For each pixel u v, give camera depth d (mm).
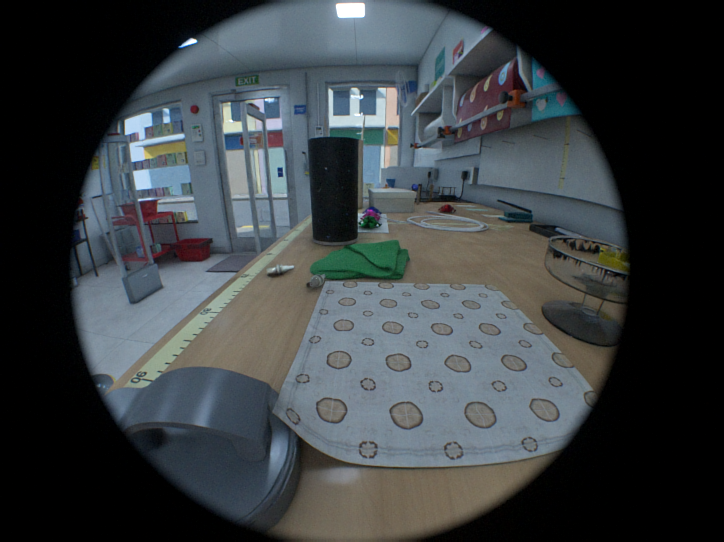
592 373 158
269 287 312
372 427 135
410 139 2750
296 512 93
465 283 320
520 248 474
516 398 148
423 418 139
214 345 204
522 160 820
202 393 92
